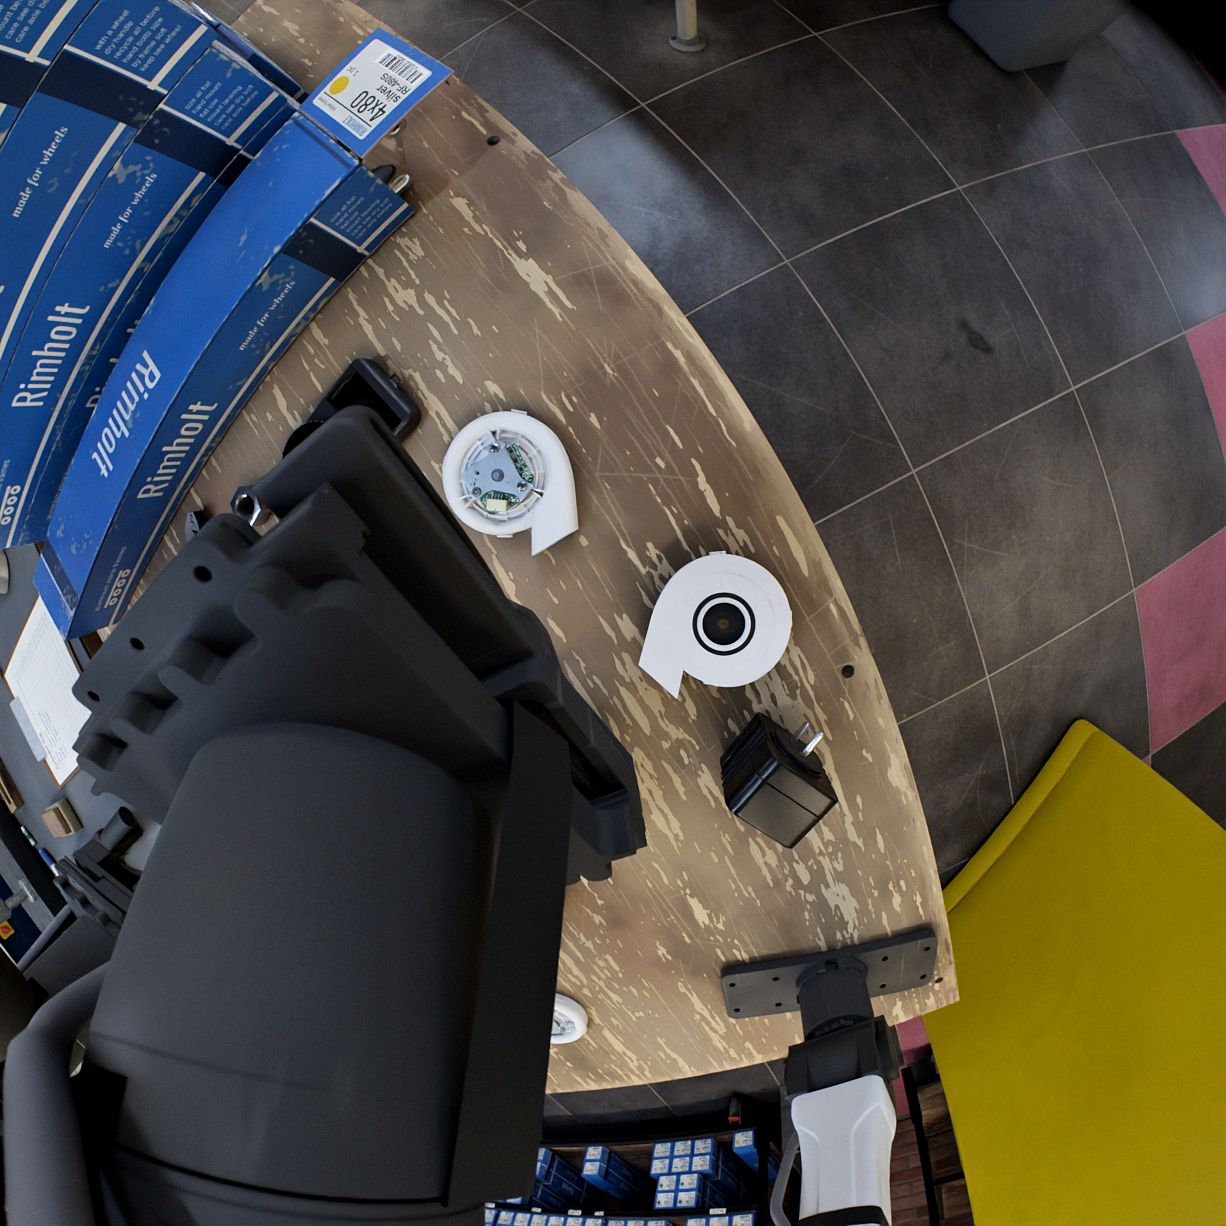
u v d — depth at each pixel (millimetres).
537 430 282
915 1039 1344
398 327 288
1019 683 884
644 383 268
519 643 89
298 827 58
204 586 58
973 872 1026
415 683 64
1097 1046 466
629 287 245
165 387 269
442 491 327
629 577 317
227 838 55
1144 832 560
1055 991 625
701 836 373
